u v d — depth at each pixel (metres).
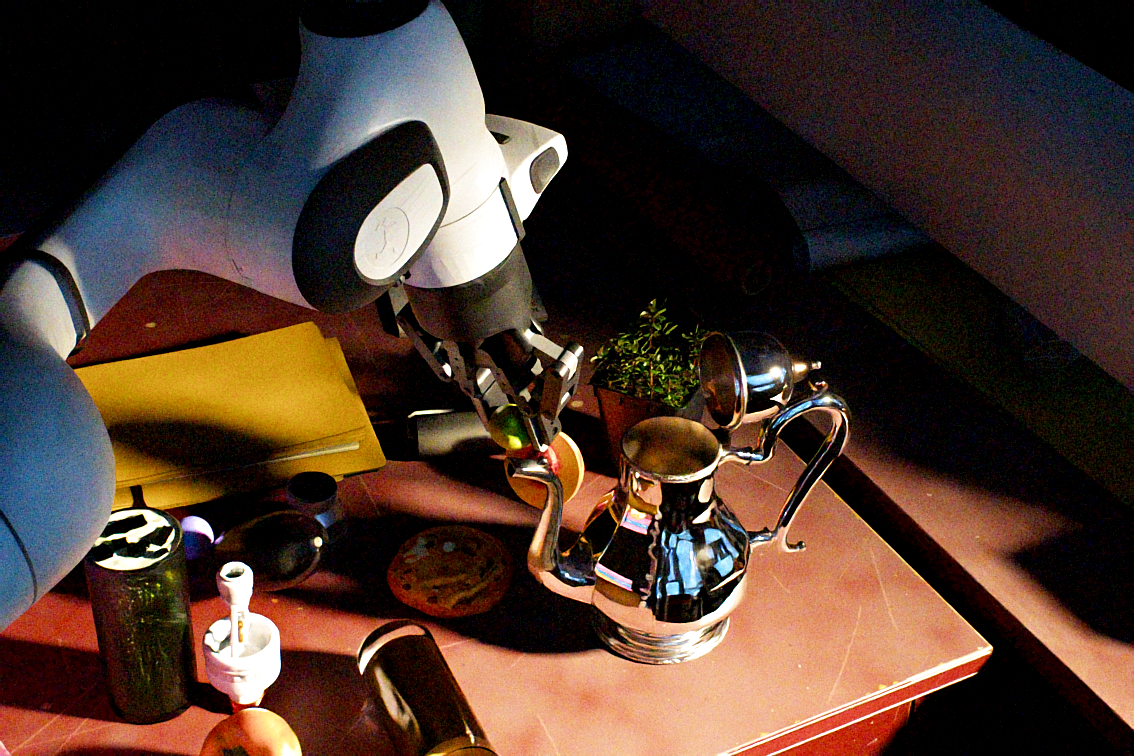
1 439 0.837
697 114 2.203
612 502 1.467
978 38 1.764
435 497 1.661
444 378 1.242
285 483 1.634
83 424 0.869
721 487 1.681
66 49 3.824
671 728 1.442
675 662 1.495
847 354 1.819
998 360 1.811
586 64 2.301
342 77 0.986
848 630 1.534
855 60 1.861
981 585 1.553
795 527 1.638
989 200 1.730
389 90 0.994
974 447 1.704
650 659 1.494
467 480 1.681
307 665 1.488
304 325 1.810
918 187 1.821
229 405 1.713
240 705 1.436
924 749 2.046
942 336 1.841
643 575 1.441
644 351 1.664
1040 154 1.663
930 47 1.786
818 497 1.673
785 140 2.143
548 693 1.469
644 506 1.436
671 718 1.450
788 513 1.518
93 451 0.869
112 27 3.627
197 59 4.052
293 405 1.714
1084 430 1.722
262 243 0.982
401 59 0.993
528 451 1.646
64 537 0.857
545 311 1.890
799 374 1.432
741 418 1.401
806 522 1.644
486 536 1.594
